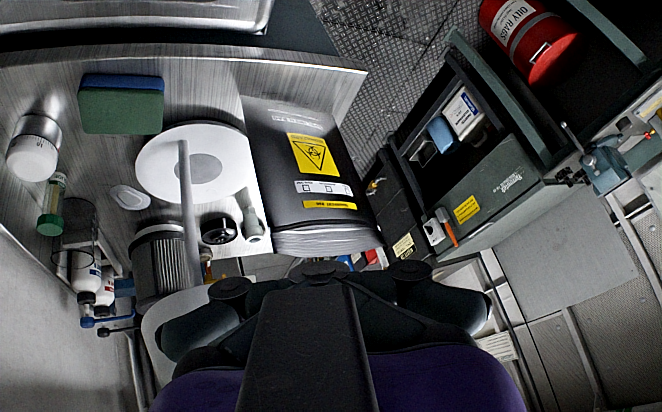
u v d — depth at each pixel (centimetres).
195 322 8.7
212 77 33.7
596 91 132.1
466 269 232.8
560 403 158.4
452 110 163.2
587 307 146.1
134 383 72.0
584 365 143.0
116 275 63.1
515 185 127.1
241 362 7.1
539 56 107.3
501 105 188.8
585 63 134.1
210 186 49.3
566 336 157.7
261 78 36.3
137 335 109.0
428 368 5.4
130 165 40.8
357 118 184.8
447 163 218.1
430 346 6.2
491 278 191.4
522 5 111.4
